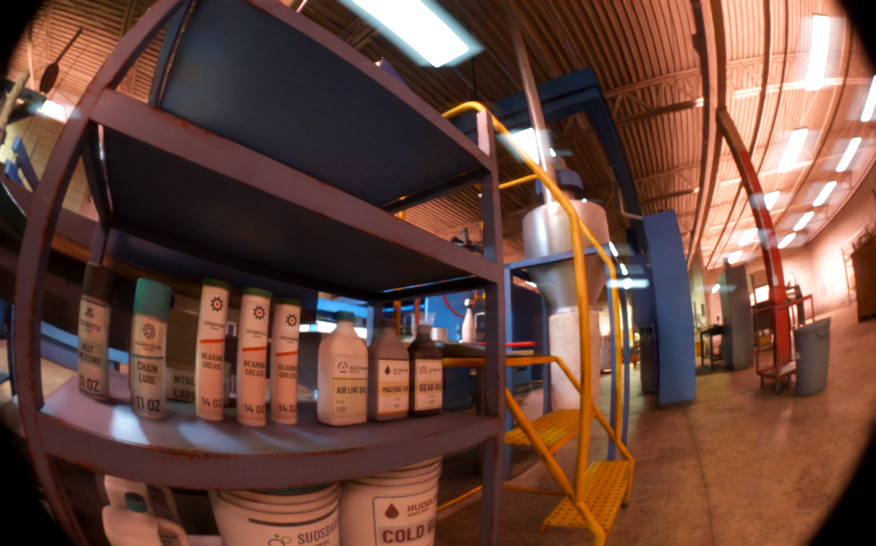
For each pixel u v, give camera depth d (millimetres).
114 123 194
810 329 1026
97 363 222
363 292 1096
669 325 2828
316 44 508
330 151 864
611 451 1213
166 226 543
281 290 954
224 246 670
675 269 2932
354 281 951
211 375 394
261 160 373
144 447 171
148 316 301
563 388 1635
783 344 2193
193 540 348
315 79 600
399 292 1027
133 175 337
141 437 186
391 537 522
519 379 6565
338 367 560
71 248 383
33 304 90
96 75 154
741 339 3523
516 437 816
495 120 1051
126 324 534
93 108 162
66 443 77
